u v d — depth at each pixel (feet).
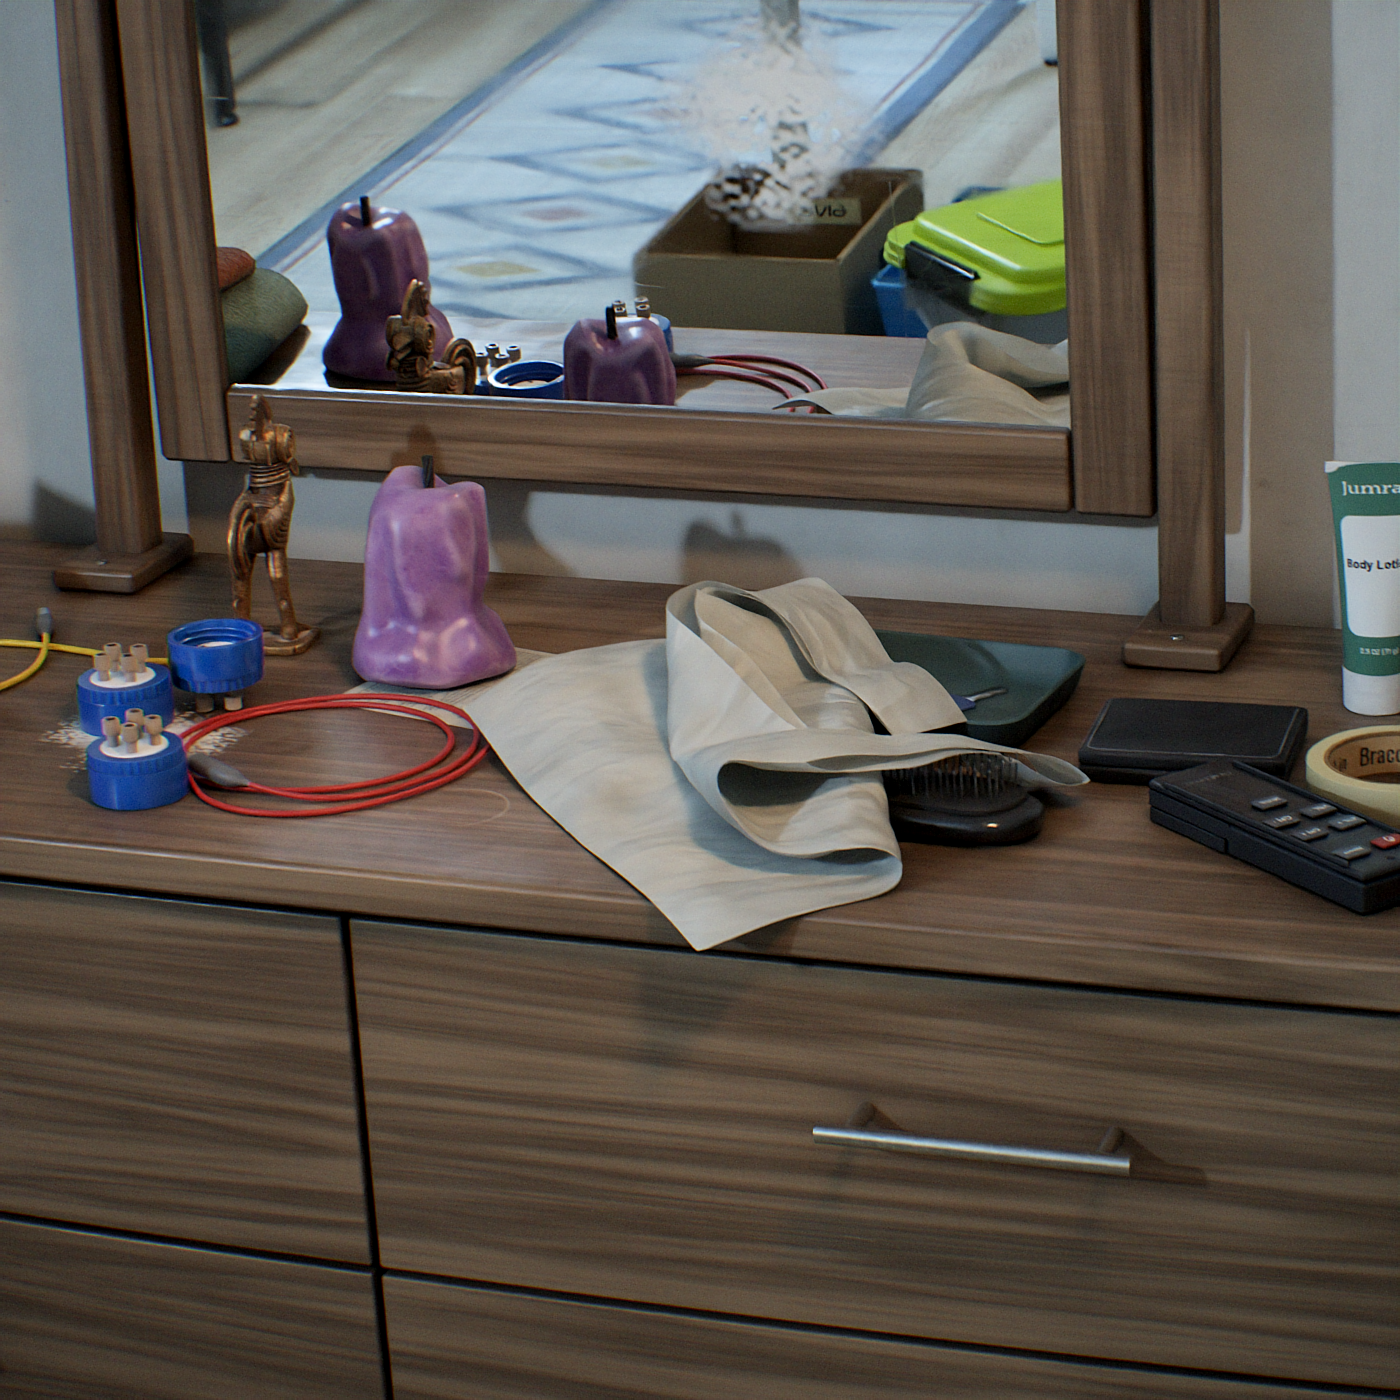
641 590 8.088
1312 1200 6.379
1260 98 7.539
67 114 7.998
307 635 7.827
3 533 8.662
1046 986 6.410
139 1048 6.973
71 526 8.603
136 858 6.813
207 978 6.883
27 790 7.090
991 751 7.123
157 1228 7.084
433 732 7.325
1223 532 7.617
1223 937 6.312
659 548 8.196
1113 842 6.712
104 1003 6.967
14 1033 7.048
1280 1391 6.502
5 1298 7.244
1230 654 7.544
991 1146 6.390
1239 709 7.139
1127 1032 6.386
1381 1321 6.408
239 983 6.866
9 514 8.643
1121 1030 6.388
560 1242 6.829
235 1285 7.069
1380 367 7.628
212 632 7.534
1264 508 7.783
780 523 8.099
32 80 8.305
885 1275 6.656
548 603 8.026
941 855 6.681
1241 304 7.673
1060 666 7.440
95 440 8.206
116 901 6.893
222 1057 6.924
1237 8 7.499
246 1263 7.047
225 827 6.893
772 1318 6.755
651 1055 6.661
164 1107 6.996
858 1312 6.694
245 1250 7.063
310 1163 6.937
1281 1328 6.466
